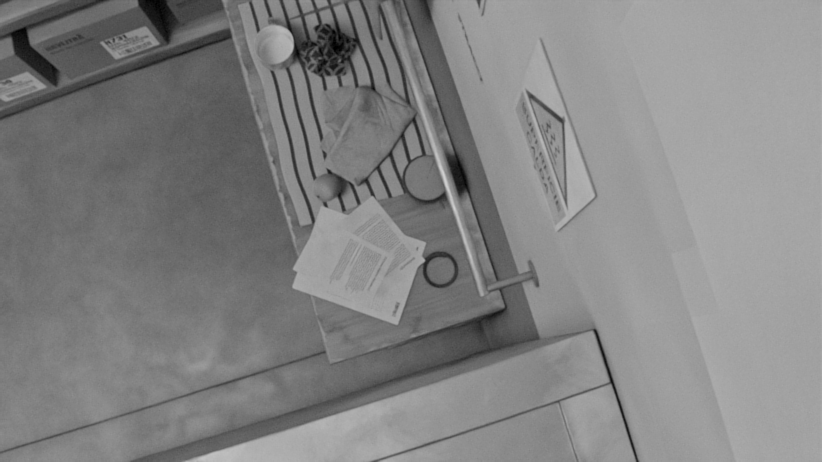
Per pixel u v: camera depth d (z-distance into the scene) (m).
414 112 2.349
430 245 2.327
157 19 3.026
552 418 1.290
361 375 3.183
